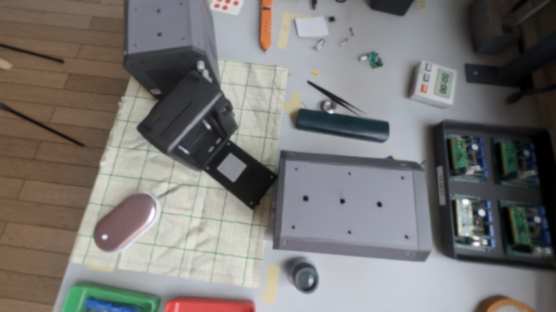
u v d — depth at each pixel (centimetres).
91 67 147.3
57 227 121.1
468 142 37.6
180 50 29.9
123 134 39.0
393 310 32.3
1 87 143.5
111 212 33.4
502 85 41.5
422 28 45.3
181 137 26.6
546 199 35.4
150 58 30.3
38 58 149.1
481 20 42.8
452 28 45.3
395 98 41.2
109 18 157.7
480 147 37.0
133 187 36.8
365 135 37.6
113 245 32.2
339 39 44.6
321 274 33.5
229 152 37.8
